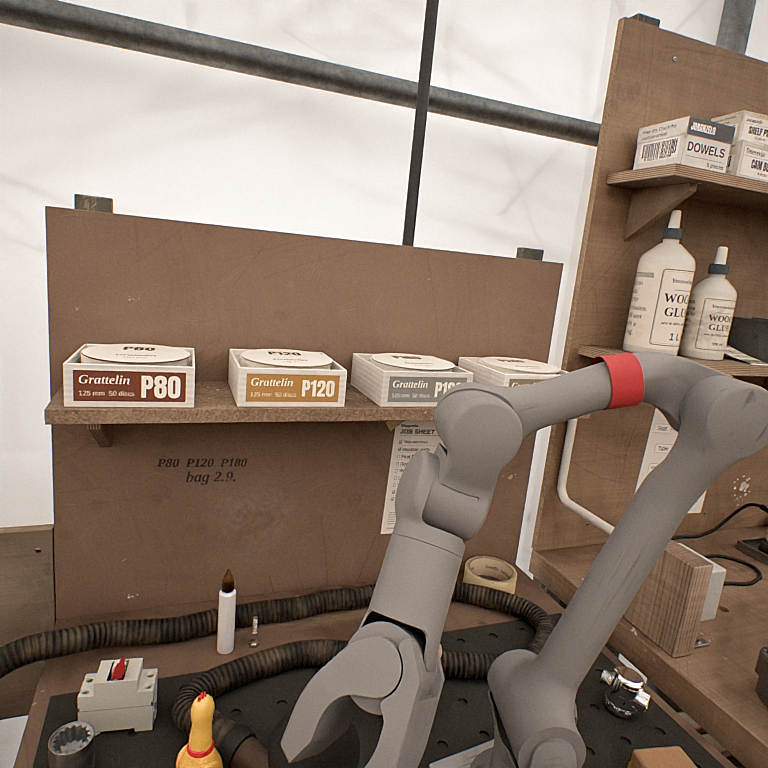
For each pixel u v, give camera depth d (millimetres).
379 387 762
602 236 990
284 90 1112
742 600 1000
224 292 793
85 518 797
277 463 879
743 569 1115
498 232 1349
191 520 851
